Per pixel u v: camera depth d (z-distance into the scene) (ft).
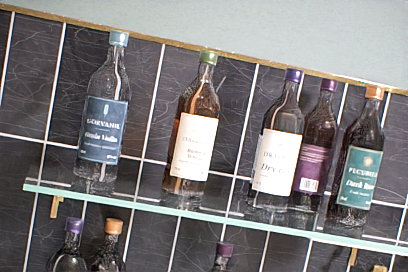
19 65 4.859
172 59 5.023
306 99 5.237
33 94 4.909
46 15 4.820
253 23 5.090
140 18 4.954
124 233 5.194
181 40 5.028
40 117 4.945
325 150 4.995
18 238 5.073
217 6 5.027
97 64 4.944
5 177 4.980
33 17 4.817
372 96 4.813
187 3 4.989
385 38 5.272
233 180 5.257
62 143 5.003
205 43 5.060
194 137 4.570
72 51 4.900
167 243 5.262
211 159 5.201
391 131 5.392
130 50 4.964
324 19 5.170
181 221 5.249
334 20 5.184
